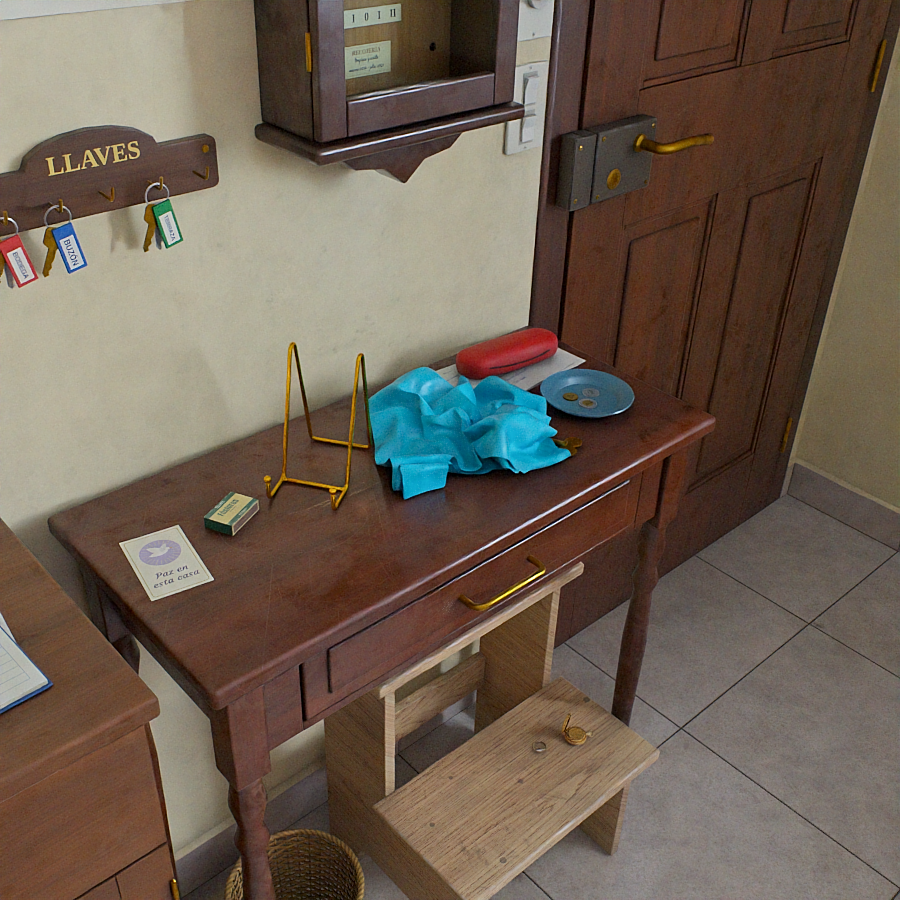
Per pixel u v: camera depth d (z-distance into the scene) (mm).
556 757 1572
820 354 2392
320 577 1063
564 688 1691
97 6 957
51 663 924
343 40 1023
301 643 983
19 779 827
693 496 2238
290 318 1277
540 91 1391
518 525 1148
